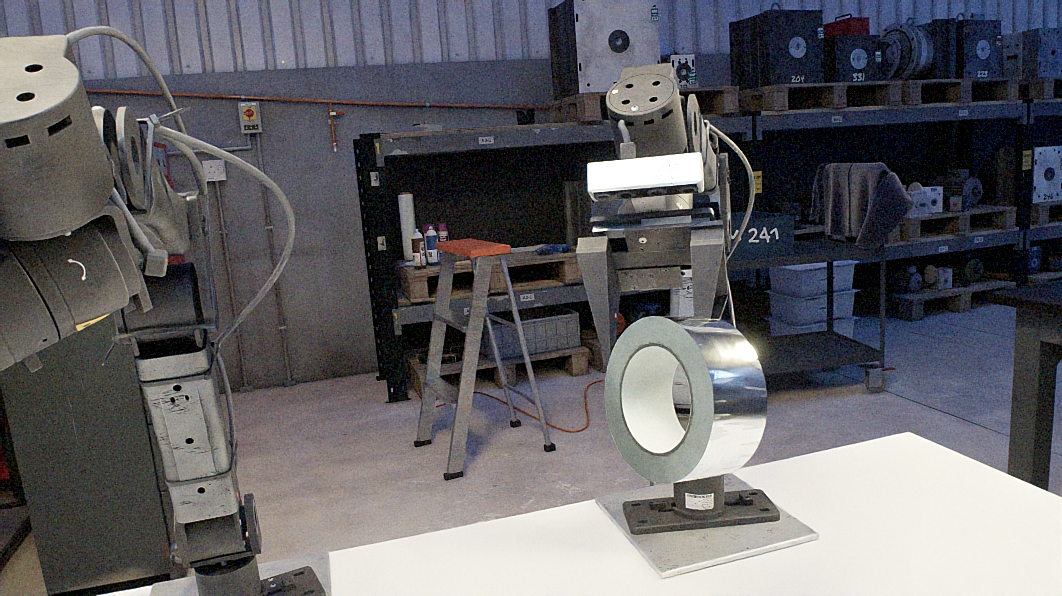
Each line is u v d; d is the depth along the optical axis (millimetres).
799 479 1044
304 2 4214
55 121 286
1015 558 800
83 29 435
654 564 843
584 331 4639
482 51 4554
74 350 2058
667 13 4870
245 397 4273
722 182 913
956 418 3152
